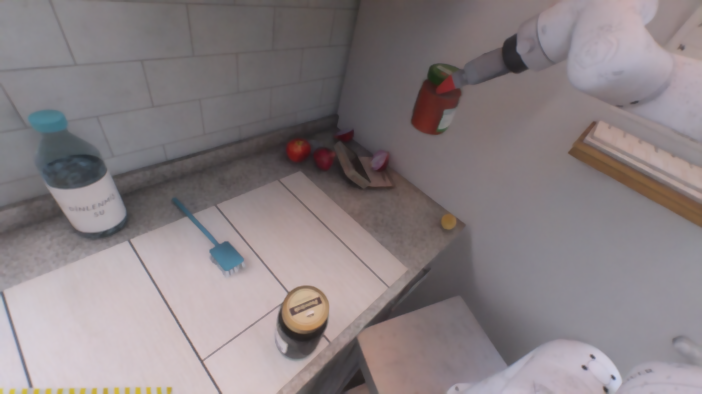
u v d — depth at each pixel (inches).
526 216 30.60
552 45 15.56
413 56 32.38
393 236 31.76
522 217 30.93
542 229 29.99
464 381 24.39
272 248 27.13
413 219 34.39
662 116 14.30
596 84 13.01
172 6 21.91
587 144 19.83
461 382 24.28
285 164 36.07
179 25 22.96
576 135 25.07
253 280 24.52
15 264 21.28
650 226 24.02
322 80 37.59
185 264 24.14
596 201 25.90
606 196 25.27
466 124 31.23
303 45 32.27
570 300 30.81
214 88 28.10
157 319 20.83
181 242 25.45
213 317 21.78
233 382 19.26
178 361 19.38
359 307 25.00
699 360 24.06
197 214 27.87
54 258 22.19
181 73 25.20
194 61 25.35
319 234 29.55
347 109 42.28
